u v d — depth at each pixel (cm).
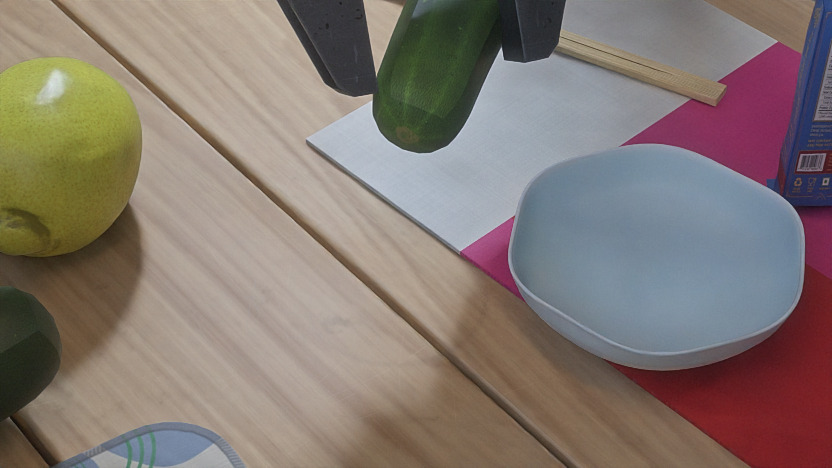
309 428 61.7
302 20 60.6
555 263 66.0
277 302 66.5
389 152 73.0
